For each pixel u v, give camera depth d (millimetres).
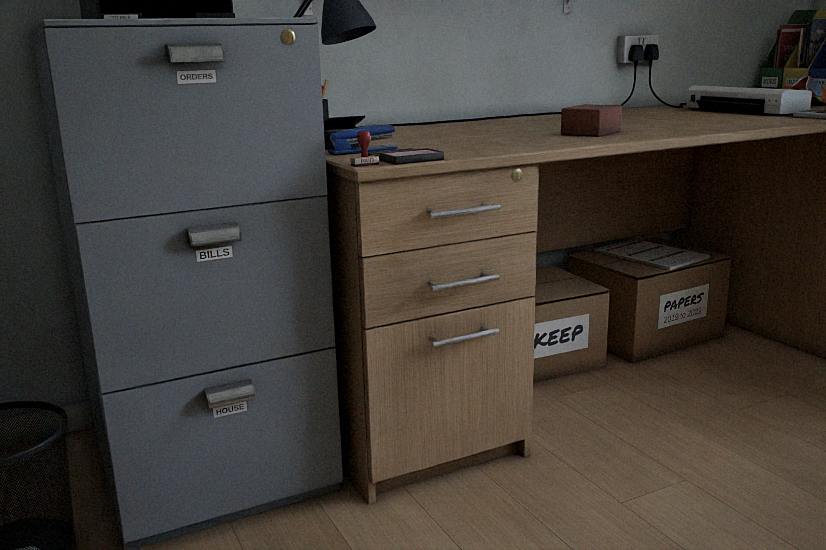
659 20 2601
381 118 2231
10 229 1864
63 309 1964
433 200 1542
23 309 1921
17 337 1931
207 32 1350
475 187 1580
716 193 2656
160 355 1455
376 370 1581
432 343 1583
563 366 2291
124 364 1428
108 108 1308
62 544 1566
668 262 2408
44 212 1888
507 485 1741
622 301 2373
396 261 1539
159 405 1479
